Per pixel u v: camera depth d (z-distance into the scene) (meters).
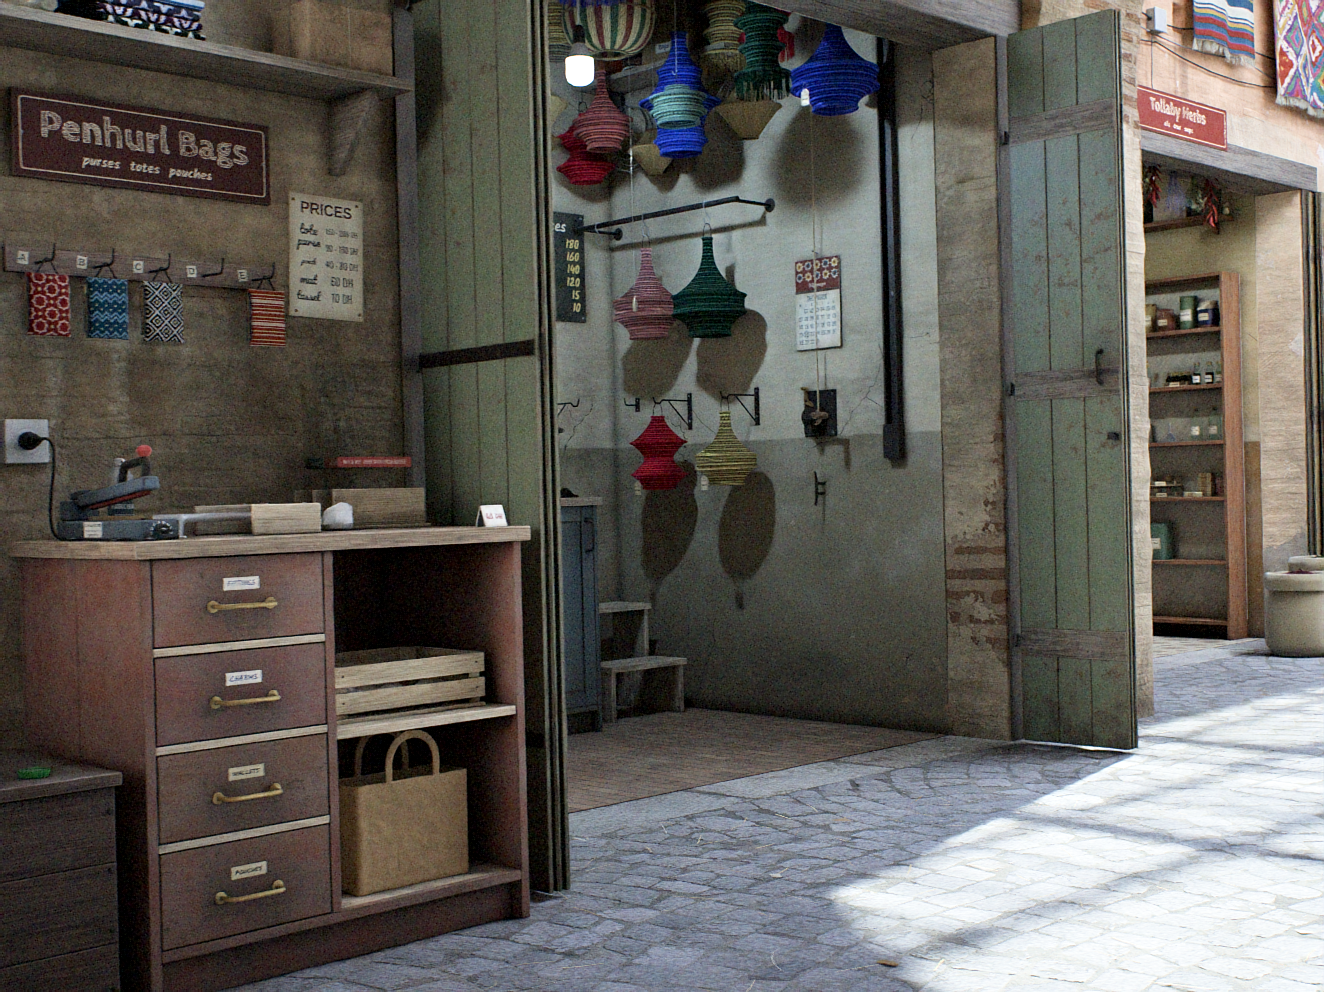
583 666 5.907
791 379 6.139
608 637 6.796
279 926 2.959
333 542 3.032
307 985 2.932
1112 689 5.189
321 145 3.656
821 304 6.011
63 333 3.153
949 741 5.525
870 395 5.874
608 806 4.537
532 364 3.493
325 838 3.028
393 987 2.904
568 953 3.091
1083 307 5.231
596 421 6.766
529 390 3.502
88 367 3.260
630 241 6.746
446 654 3.445
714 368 6.422
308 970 3.021
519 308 3.521
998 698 5.523
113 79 3.311
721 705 6.436
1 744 3.134
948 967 2.946
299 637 2.996
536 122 3.500
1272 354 8.695
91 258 3.253
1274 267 8.673
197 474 3.423
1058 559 5.316
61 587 3.001
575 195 6.702
